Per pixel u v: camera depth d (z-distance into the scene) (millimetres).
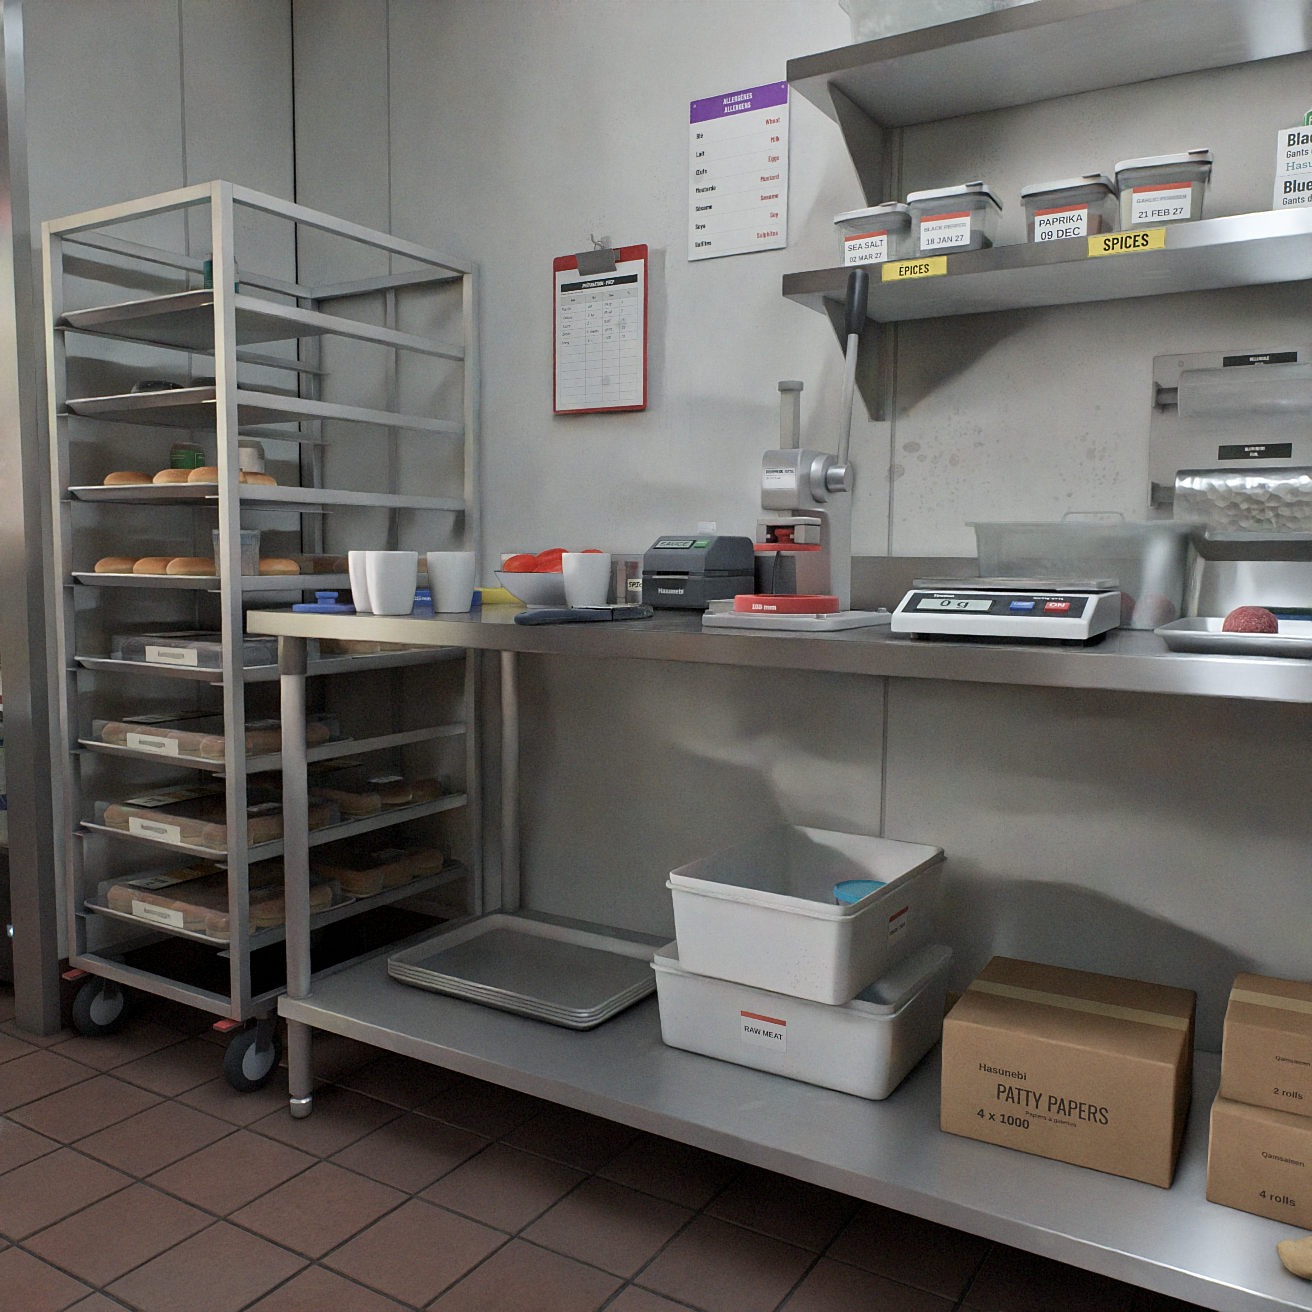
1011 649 1296
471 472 2542
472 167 2521
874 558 2080
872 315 2001
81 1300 1554
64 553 2273
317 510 2814
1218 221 1527
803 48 2106
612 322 2329
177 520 2580
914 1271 1627
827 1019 1680
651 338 2317
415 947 2163
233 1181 1844
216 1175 1862
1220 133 1767
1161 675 1215
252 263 2713
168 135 2509
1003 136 1934
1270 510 1678
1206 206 1784
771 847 2030
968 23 1677
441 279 2556
